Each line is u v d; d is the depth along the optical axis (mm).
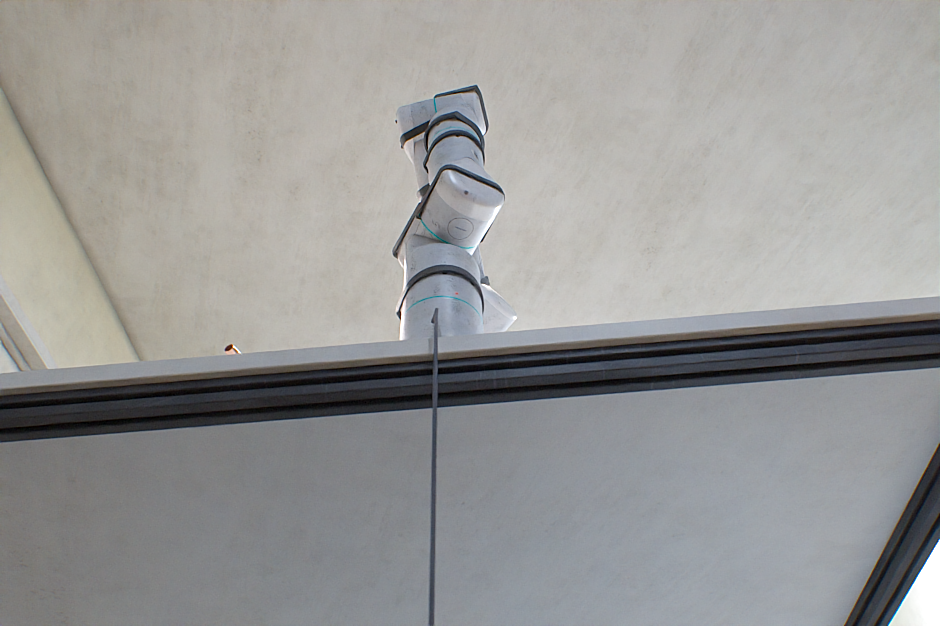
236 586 1233
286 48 2386
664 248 2967
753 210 2863
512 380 871
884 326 886
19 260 2466
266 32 2350
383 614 1313
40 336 2551
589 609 1329
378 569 1215
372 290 3054
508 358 895
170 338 3187
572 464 1050
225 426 970
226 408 884
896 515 1166
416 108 1503
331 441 998
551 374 868
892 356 882
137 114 2514
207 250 2892
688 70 2484
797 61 2477
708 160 2711
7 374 930
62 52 2368
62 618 1281
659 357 875
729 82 2517
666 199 2815
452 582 1250
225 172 2671
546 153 2668
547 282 3060
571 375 869
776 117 2608
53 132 2546
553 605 1315
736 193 2809
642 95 2536
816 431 1022
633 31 2391
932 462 1068
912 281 3129
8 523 1094
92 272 2919
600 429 1002
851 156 2722
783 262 3036
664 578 1267
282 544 1156
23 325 2454
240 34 2351
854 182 2796
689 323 903
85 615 1278
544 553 1201
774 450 1046
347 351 913
